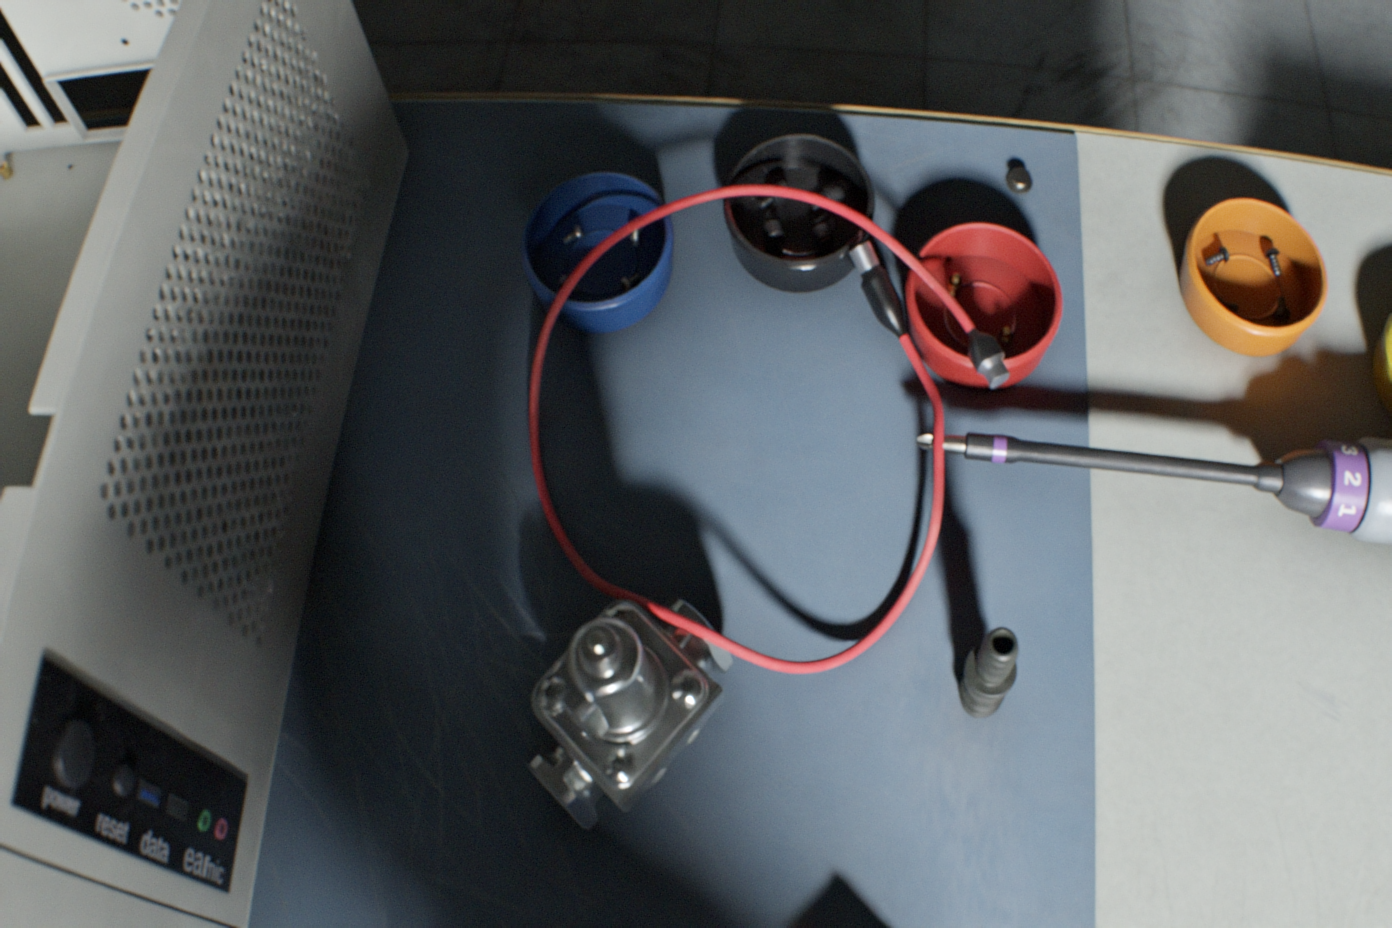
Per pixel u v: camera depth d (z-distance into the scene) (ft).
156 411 1.155
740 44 5.169
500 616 1.562
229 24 1.202
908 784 1.497
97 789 1.074
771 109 1.847
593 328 1.687
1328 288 1.756
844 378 1.681
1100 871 1.470
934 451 1.561
